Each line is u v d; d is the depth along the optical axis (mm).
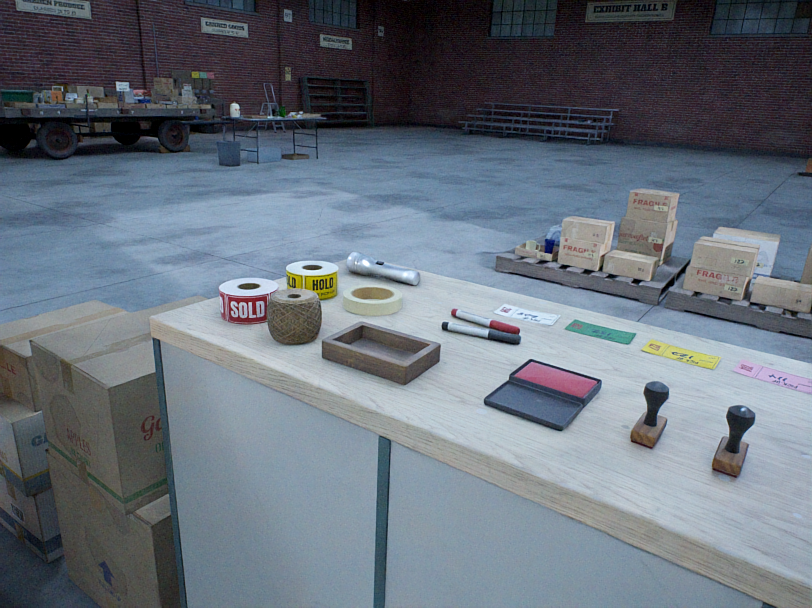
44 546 1686
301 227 5865
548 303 1189
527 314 1123
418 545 793
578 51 19085
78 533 1533
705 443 725
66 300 3699
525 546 691
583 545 645
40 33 12449
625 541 611
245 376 915
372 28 20536
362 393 806
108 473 1305
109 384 1216
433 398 802
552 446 704
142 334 1459
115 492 1307
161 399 1079
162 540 1316
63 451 1439
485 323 1048
